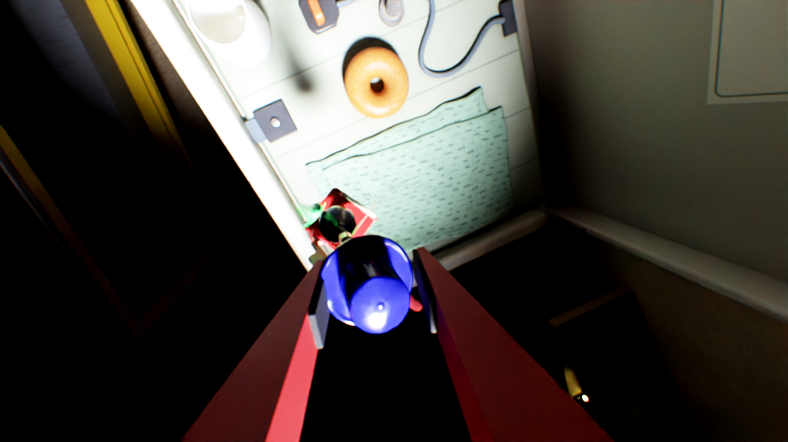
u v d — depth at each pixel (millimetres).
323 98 403
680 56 293
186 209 969
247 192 1214
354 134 429
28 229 476
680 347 473
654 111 341
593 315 518
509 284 815
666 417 589
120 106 784
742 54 251
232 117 369
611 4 334
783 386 348
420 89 422
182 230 1011
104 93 752
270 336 69
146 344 1385
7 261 477
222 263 1307
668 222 386
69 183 1084
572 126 472
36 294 506
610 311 513
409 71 411
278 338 68
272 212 420
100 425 1507
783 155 254
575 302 591
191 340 1422
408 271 102
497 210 511
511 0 394
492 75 434
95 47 747
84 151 790
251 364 61
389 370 1485
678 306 442
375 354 1609
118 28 788
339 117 416
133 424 1543
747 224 302
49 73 717
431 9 382
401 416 1250
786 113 242
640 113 357
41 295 508
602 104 402
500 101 451
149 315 645
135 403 1497
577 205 547
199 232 1025
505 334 62
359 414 1336
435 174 468
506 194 507
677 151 336
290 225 431
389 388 1393
